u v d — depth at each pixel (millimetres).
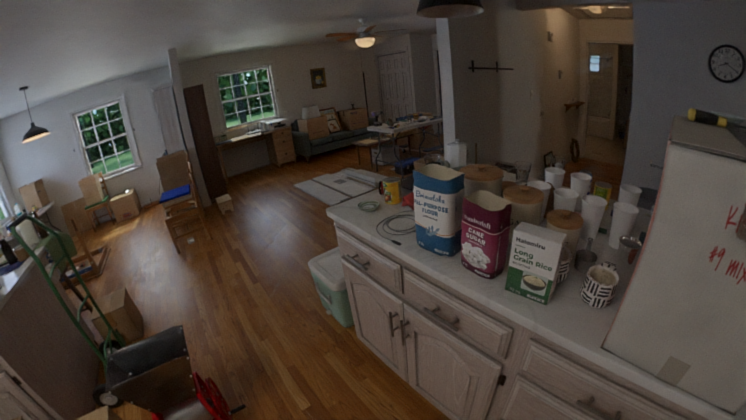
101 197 3748
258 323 1897
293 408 1291
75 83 2831
